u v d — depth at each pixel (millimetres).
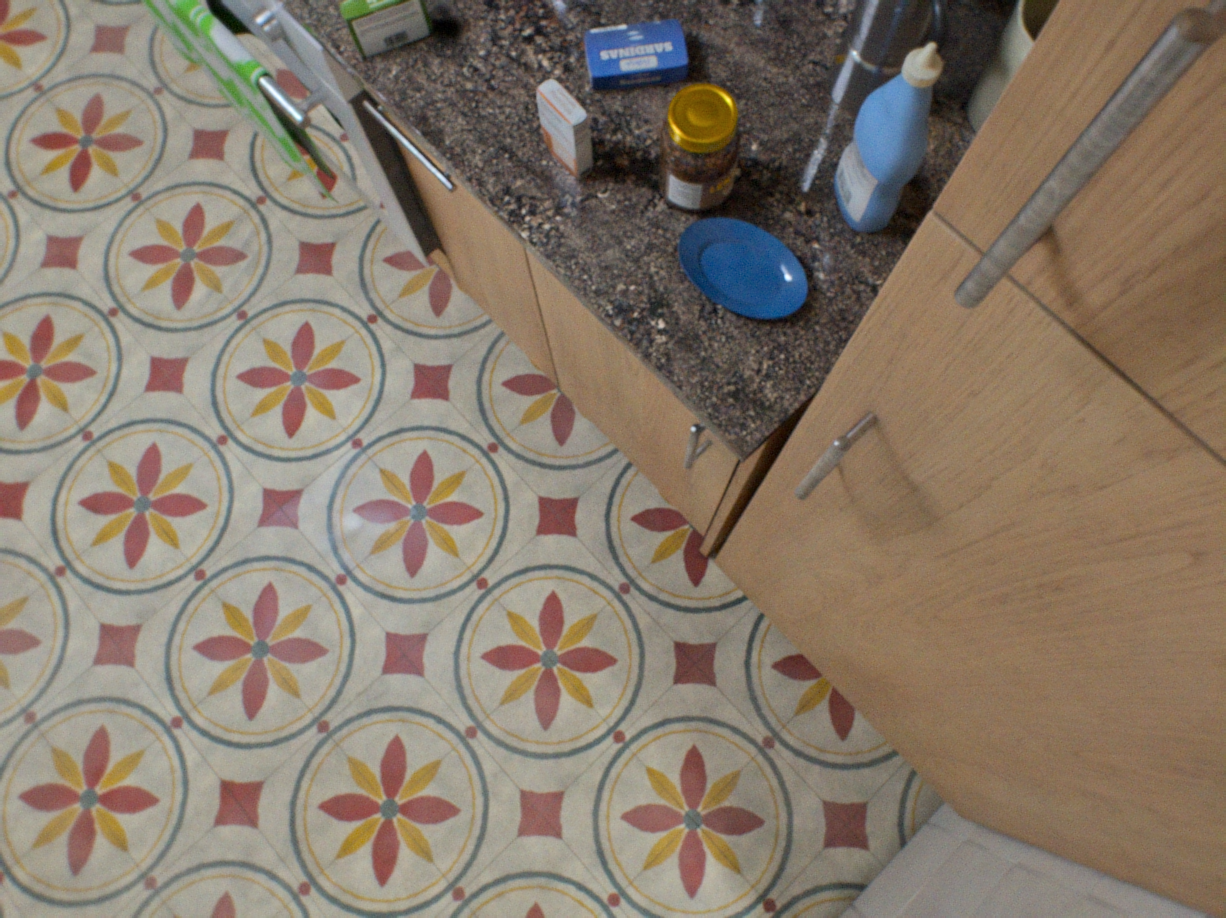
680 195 947
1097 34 300
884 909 1493
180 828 1667
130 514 1825
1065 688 739
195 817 1672
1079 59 312
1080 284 391
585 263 968
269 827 1667
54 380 1903
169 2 1312
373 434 1867
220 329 1932
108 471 1849
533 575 1787
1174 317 363
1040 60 325
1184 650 545
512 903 1630
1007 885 1238
